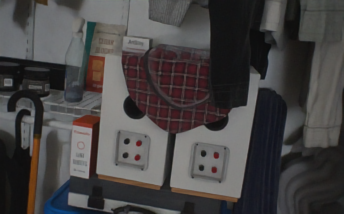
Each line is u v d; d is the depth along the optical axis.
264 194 1.176
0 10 1.437
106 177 1.049
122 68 0.944
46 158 1.528
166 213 1.047
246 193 1.189
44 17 1.416
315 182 1.189
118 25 1.359
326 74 0.812
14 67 1.191
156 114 0.967
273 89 1.336
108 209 1.070
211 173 1.011
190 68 0.913
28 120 1.190
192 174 1.007
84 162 1.037
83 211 1.094
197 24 1.334
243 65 0.810
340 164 1.174
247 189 1.186
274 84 1.332
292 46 1.298
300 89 1.322
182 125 0.968
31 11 1.402
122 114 1.001
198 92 0.920
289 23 0.971
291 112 1.342
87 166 1.038
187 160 0.998
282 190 1.259
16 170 1.186
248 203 1.188
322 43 0.800
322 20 0.735
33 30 1.423
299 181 1.193
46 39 1.431
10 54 1.465
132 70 0.944
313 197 1.173
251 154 1.173
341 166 1.170
